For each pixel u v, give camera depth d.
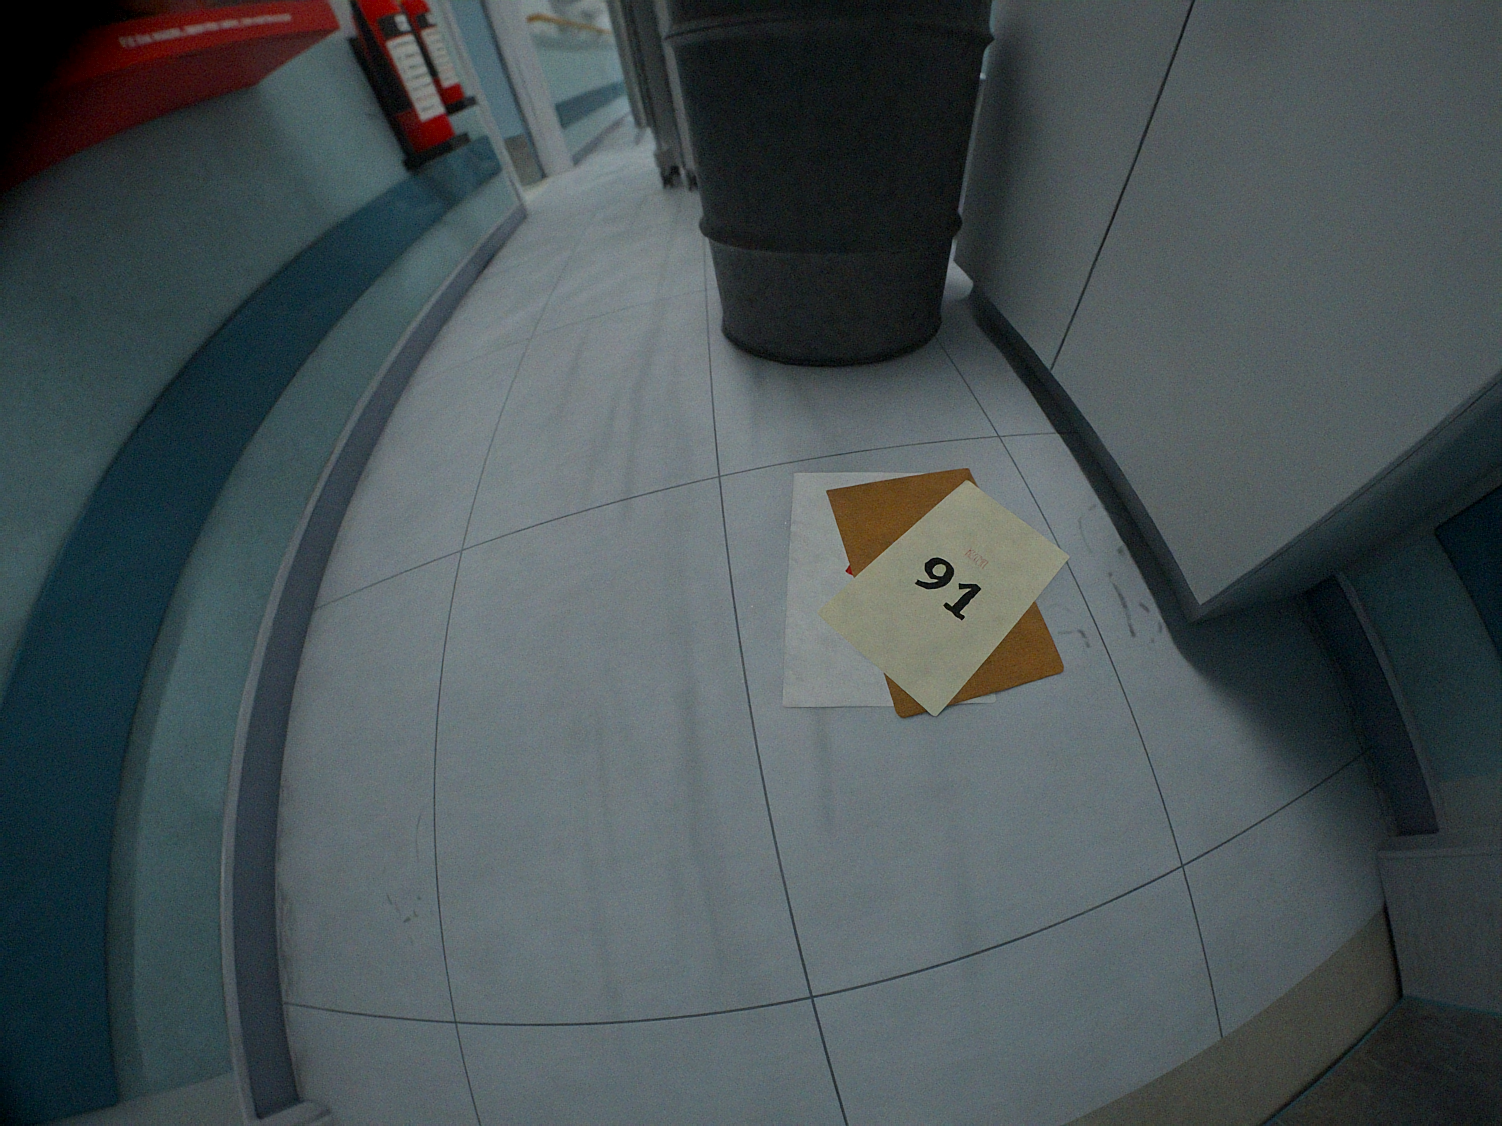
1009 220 0.539
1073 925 0.401
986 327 0.780
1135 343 0.423
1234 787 0.454
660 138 1.129
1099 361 0.493
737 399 0.666
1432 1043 0.225
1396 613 0.415
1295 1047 0.333
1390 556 0.409
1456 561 0.310
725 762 0.457
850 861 0.425
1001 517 0.582
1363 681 0.480
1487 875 0.245
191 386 0.240
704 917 0.398
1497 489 0.240
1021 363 0.734
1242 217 0.232
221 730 0.318
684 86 0.328
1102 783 0.457
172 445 0.230
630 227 1.045
